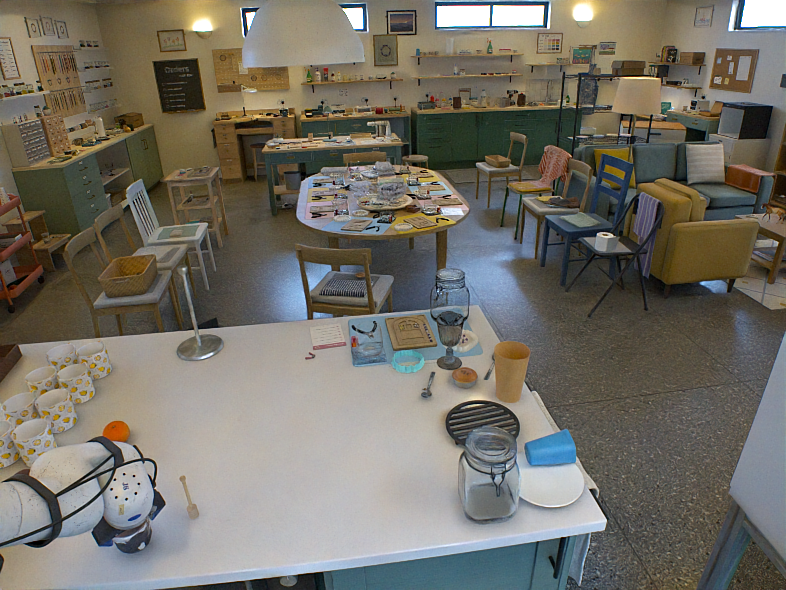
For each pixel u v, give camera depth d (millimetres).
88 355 1502
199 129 7611
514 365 1259
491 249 4794
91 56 6562
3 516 564
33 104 5144
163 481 1109
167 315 3785
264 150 5688
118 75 7138
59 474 666
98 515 683
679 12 7410
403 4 7243
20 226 4445
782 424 1025
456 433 1203
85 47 6181
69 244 2927
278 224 5684
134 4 6783
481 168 6004
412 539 962
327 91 7624
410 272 4367
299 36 875
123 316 3613
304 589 1180
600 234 3466
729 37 6501
